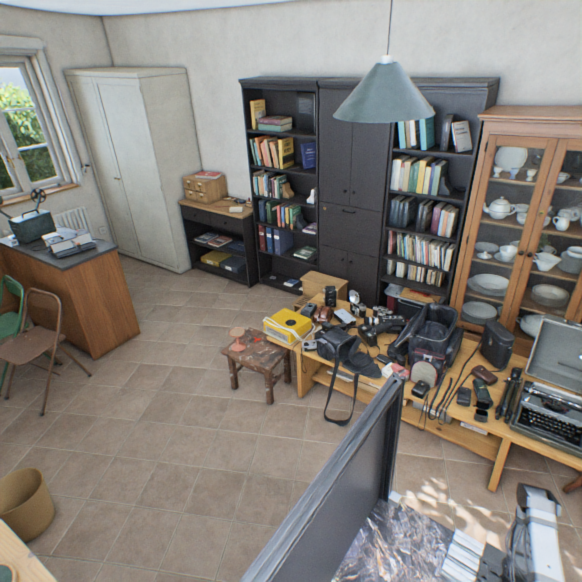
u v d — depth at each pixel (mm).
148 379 3498
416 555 1552
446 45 3003
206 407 3200
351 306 3336
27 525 2361
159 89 4213
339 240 3857
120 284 3734
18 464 2852
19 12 4221
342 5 3279
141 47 4639
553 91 2787
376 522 1657
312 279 3980
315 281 3945
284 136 4052
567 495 2528
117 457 2858
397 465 2717
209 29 4048
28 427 3119
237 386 3351
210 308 4393
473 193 2944
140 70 4286
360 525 1620
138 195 4841
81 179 4995
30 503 2318
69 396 3371
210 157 4773
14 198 4609
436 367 2581
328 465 1137
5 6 4143
